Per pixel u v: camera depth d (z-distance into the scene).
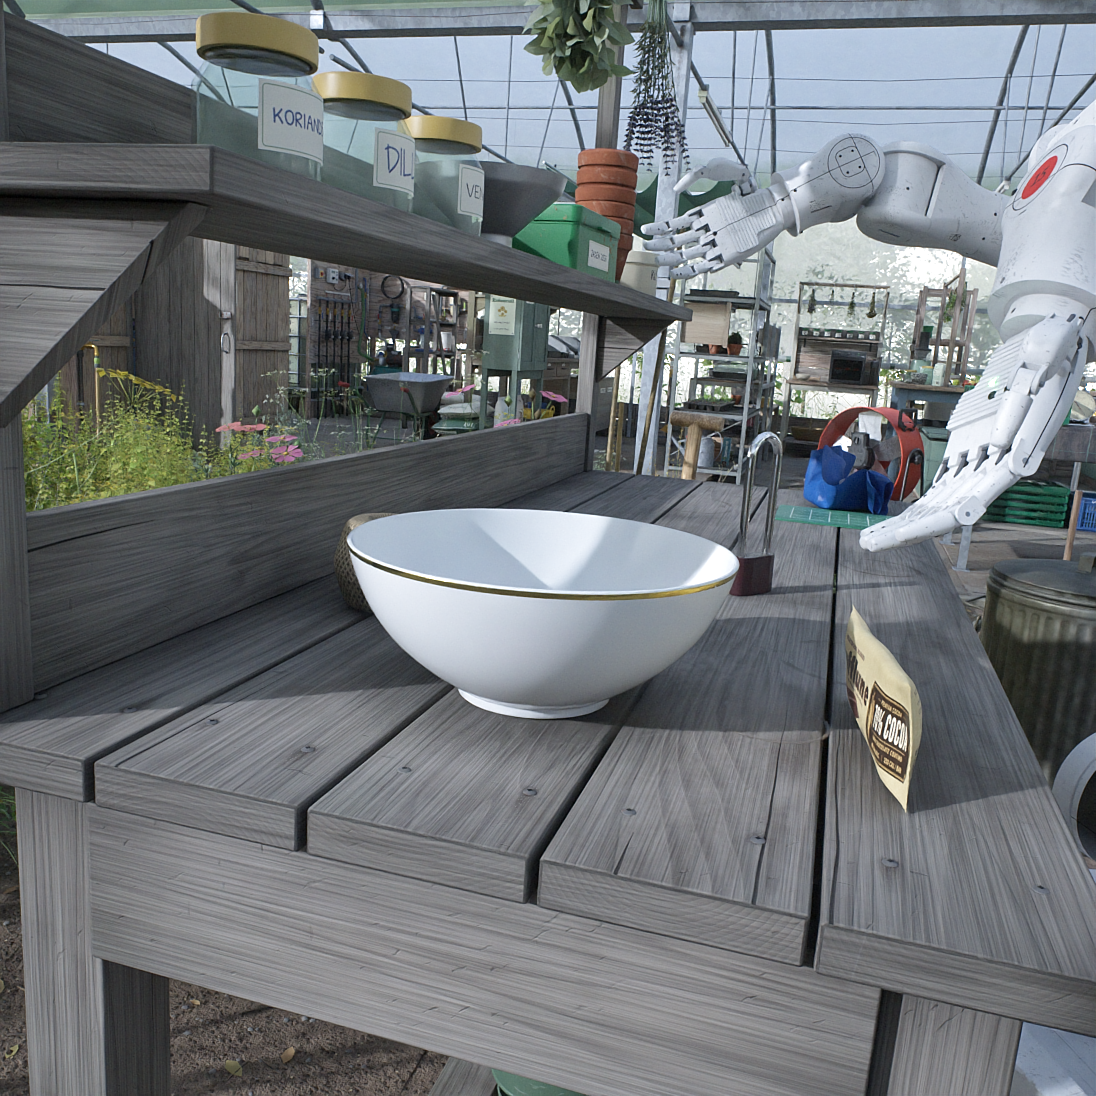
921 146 1.135
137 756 0.478
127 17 5.652
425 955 0.458
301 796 0.449
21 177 0.424
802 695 0.630
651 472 5.263
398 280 11.751
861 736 0.568
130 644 0.614
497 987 0.450
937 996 0.370
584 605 0.477
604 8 1.033
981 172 9.561
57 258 0.447
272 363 9.147
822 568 1.021
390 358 11.657
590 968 0.434
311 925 0.474
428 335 10.351
